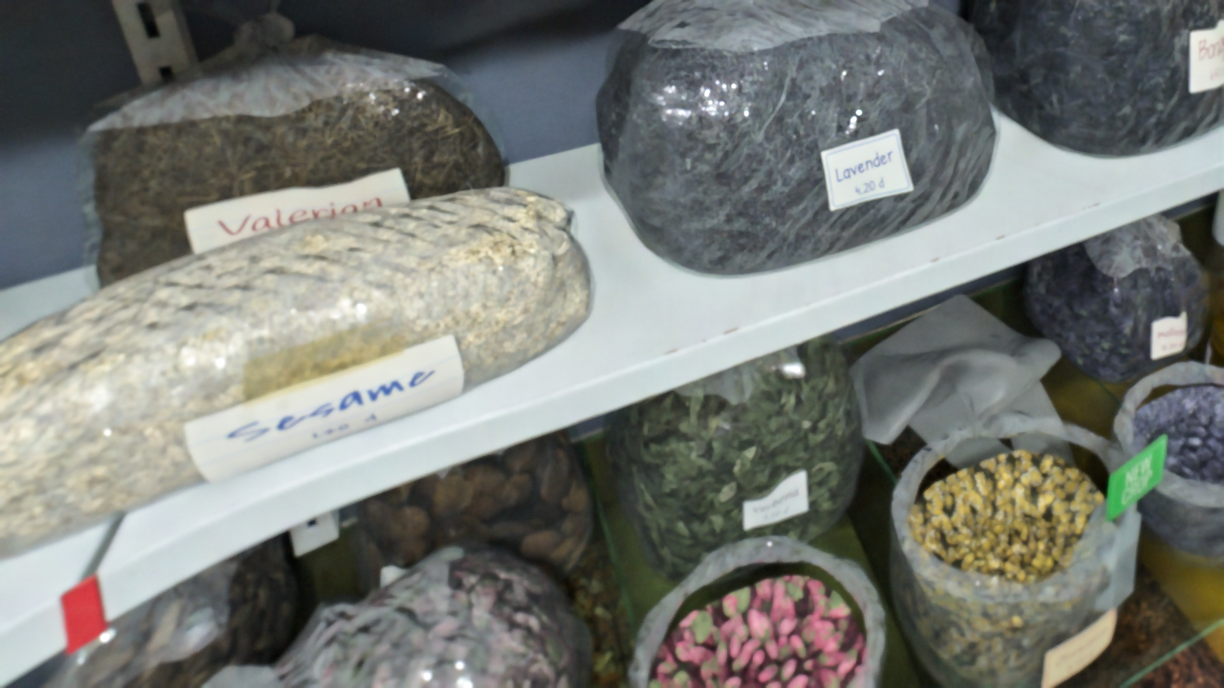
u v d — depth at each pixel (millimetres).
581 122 800
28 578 449
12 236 641
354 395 474
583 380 531
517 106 768
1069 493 766
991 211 680
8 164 623
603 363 543
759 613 688
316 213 573
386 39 700
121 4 592
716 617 679
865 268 621
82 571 448
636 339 561
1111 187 708
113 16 614
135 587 452
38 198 637
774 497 731
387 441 490
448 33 720
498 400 517
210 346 449
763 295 597
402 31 704
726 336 565
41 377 443
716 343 562
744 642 678
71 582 443
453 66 731
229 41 651
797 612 690
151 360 442
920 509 748
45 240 649
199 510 459
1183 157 747
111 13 613
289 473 473
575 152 769
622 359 546
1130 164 739
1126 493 610
